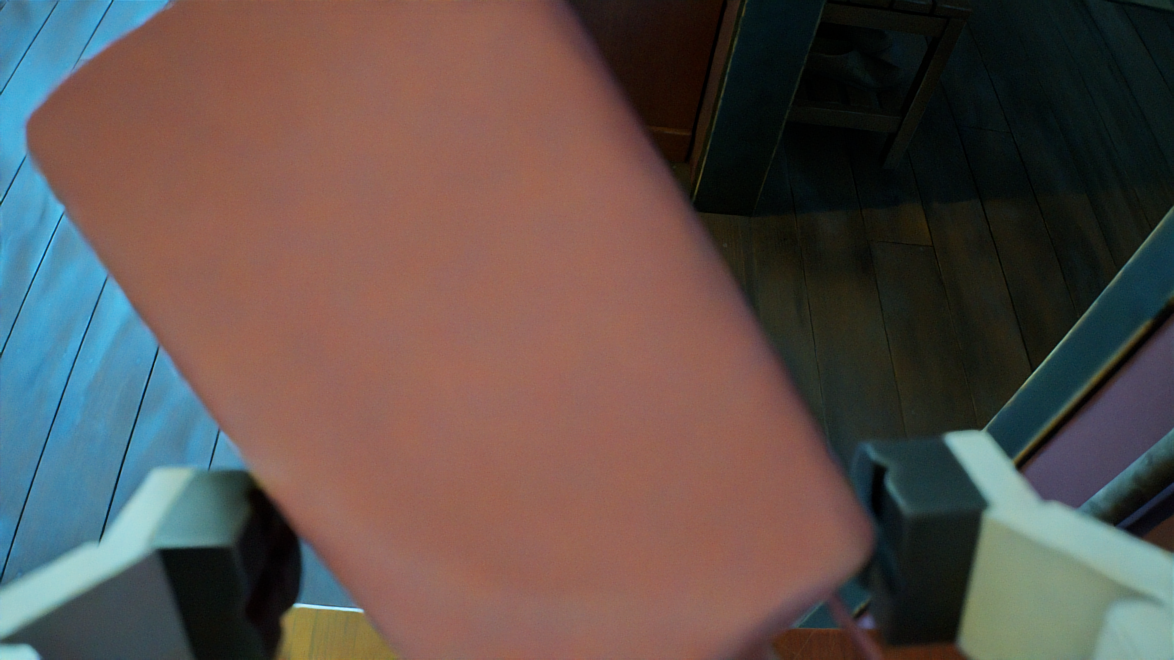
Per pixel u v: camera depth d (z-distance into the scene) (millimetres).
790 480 85
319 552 86
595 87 92
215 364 85
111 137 87
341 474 83
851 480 1549
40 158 90
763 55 1537
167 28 89
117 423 1478
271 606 96
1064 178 2057
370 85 89
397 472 83
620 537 83
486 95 89
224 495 95
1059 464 514
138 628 85
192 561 87
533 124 89
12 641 73
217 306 85
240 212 86
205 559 87
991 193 1997
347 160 87
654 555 83
